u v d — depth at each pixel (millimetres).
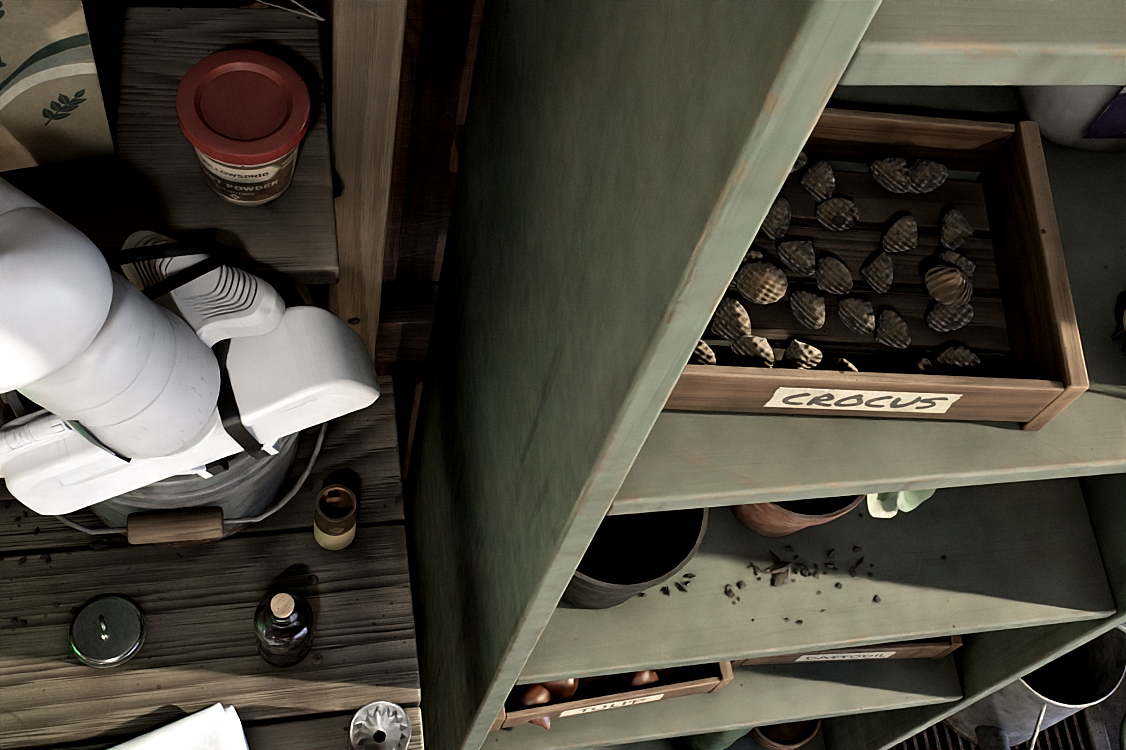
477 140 954
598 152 611
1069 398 751
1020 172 802
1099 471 803
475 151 966
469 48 1089
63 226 571
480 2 1042
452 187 1264
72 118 764
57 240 561
